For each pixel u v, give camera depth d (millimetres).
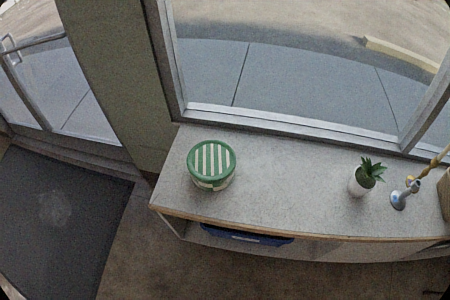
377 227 639
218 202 734
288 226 676
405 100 1886
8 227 1181
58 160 1571
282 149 845
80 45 673
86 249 1166
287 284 1056
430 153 762
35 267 1034
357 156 812
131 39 634
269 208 715
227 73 2099
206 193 754
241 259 1158
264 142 866
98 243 1196
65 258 1112
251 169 801
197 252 1188
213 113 920
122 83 806
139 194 1404
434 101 550
